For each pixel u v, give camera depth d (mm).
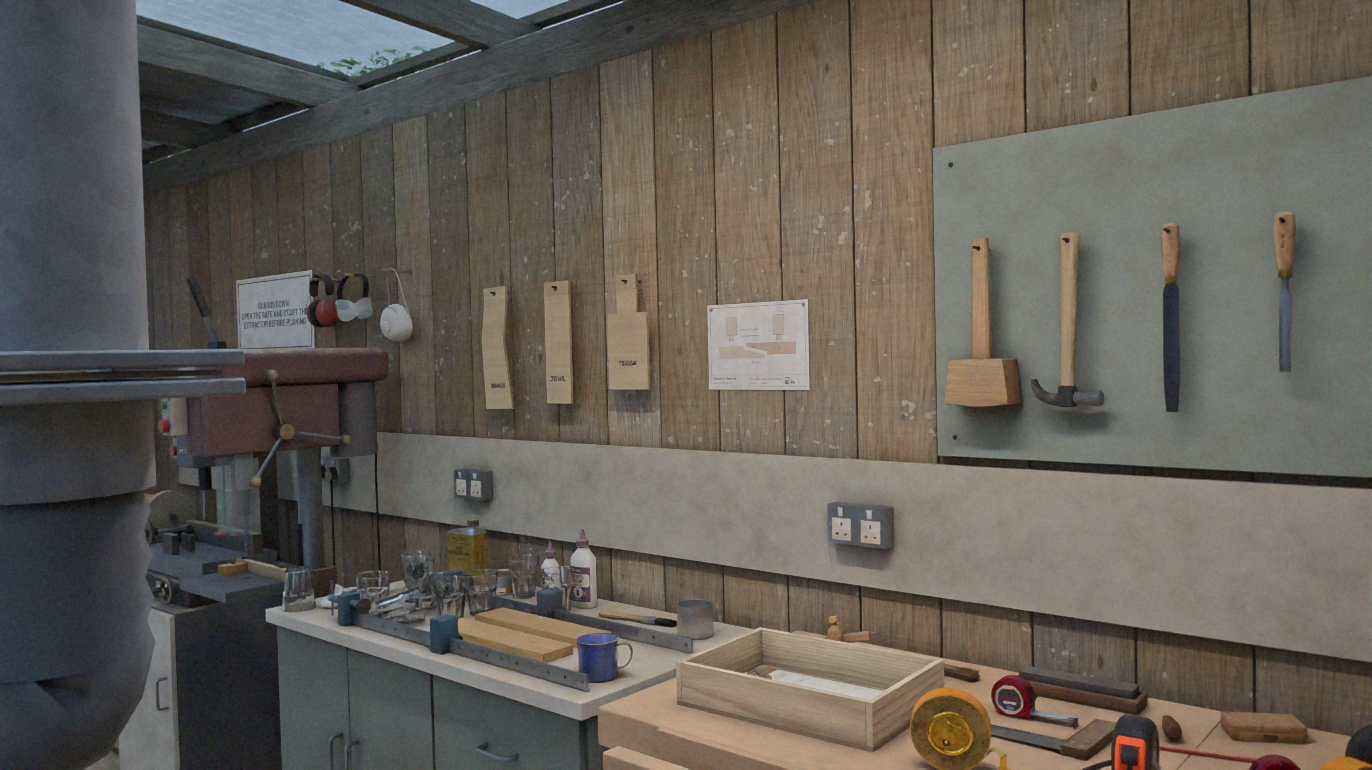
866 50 2238
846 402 2304
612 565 2816
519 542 3073
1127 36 1882
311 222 3791
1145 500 1871
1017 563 2035
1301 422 1702
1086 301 1925
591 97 2803
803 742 1683
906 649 2227
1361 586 1656
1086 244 1921
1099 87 1917
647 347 2626
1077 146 1926
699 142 2557
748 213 2465
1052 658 2015
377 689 2457
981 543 2083
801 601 2405
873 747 1636
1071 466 1977
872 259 2247
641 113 2683
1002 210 2026
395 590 2892
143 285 542
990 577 2073
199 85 4095
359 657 2505
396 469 3451
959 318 2095
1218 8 1780
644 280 2698
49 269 489
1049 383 1977
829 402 2334
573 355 2888
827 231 2321
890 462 2214
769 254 2429
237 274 4187
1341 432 1665
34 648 494
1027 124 2009
